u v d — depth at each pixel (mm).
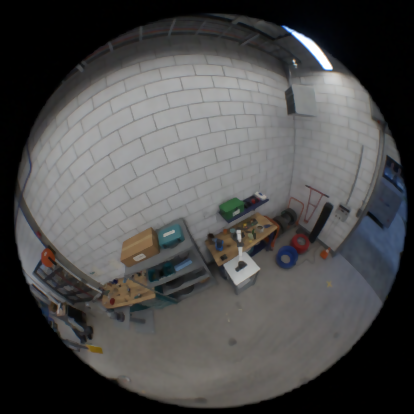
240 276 1402
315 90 638
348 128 562
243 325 1348
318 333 577
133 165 997
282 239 2589
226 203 1736
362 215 799
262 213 2498
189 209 1600
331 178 1370
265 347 858
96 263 1248
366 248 1040
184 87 749
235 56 564
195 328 1439
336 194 1366
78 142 512
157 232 1472
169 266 1524
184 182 1369
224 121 1149
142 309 1671
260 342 976
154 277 1399
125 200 1129
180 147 1130
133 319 1281
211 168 1426
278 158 1855
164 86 664
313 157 1579
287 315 1221
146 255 1107
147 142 946
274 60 601
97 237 1111
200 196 1572
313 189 1854
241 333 1226
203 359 863
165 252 1173
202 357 903
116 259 1423
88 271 1204
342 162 1004
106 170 862
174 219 1573
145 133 886
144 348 946
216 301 1855
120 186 1027
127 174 1009
